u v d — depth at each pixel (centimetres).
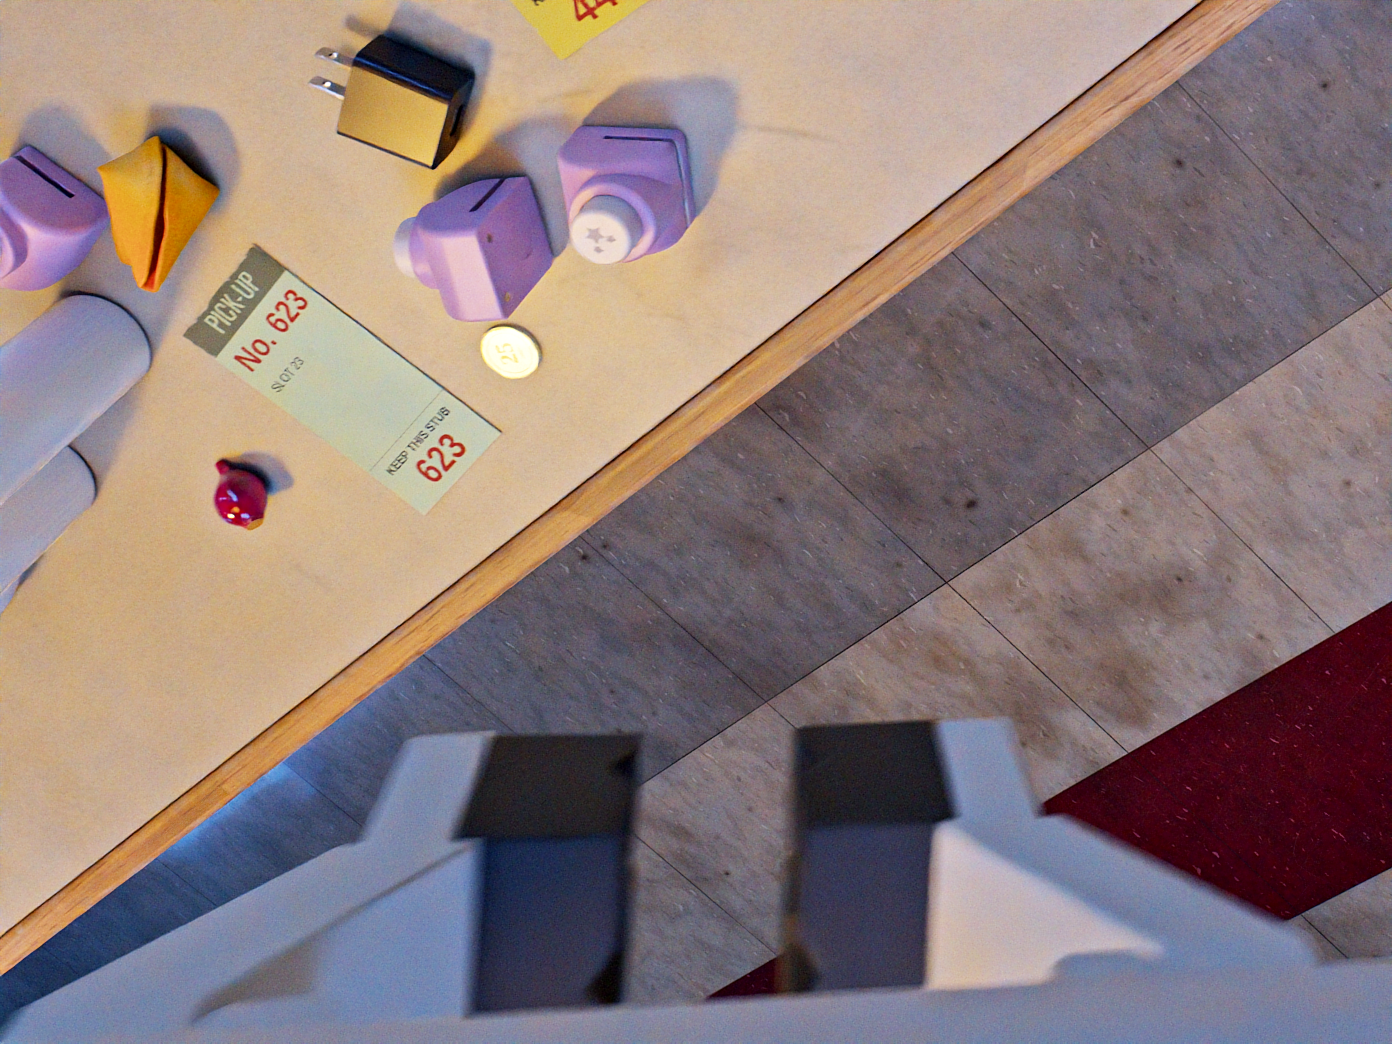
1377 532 174.9
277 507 69.6
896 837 10.0
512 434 66.3
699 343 63.3
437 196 62.4
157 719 75.6
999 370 173.7
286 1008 7.6
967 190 59.1
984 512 181.1
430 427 66.7
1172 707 188.0
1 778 78.7
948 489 180.6
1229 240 163.9
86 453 69.9
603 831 9.7
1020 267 168.5
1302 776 189.2
